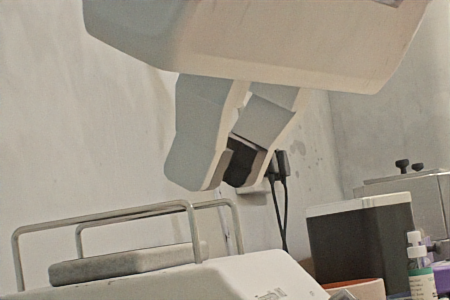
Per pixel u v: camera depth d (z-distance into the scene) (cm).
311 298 68.3
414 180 196.8
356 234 133.9
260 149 43.6
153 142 143.0
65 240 112.3
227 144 43.8
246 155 43.4
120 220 72.8
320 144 253.9
